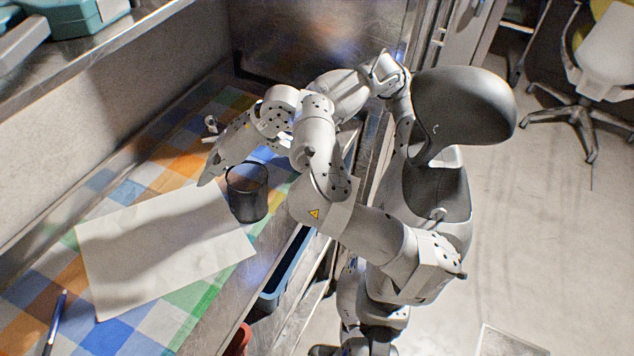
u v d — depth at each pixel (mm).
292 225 827
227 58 1105
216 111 1045
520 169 2304
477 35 1949
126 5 525
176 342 657
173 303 700
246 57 1118
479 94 490
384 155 1230
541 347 1626
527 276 1842
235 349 1020
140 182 873
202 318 687
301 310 1502
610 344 1650
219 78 1091
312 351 1543
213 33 1030
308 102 583
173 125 982
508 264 1879
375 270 714
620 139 2547
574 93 2855
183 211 829
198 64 1020
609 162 2395
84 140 778
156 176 887
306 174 504
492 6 1849
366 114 1066
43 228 736
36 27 446
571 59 2377
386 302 809
